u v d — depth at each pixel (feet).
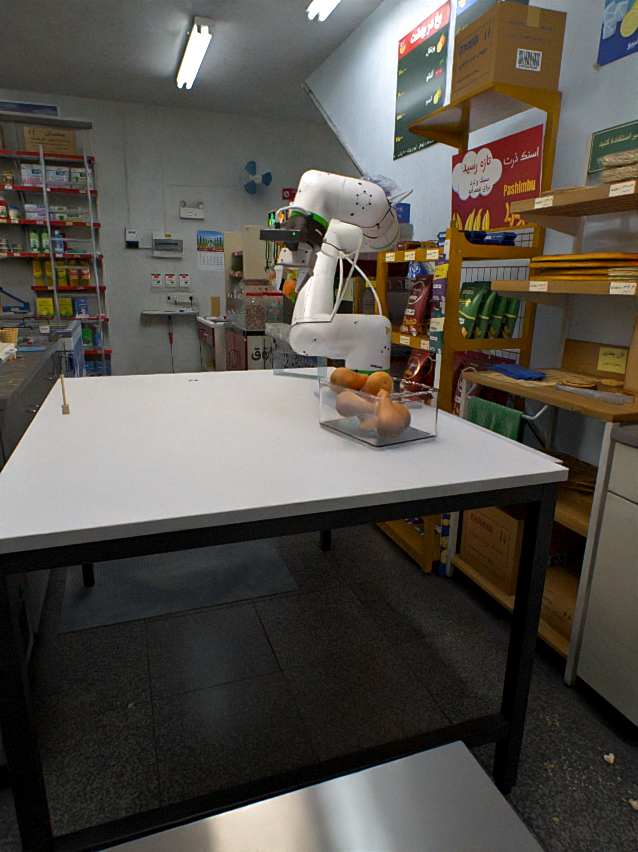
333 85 13.943
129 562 7.879
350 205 4.445
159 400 5.510
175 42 13.340
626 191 5.005
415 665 5.870
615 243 6.513
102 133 18.001
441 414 5.080
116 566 7.767
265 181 20.088
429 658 5.981
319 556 8.146
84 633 6.334
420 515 3.395
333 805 1.129
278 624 6.535
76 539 2.712
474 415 6.415
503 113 7.118
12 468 3.529
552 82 6.343
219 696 5.403
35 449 3.918
